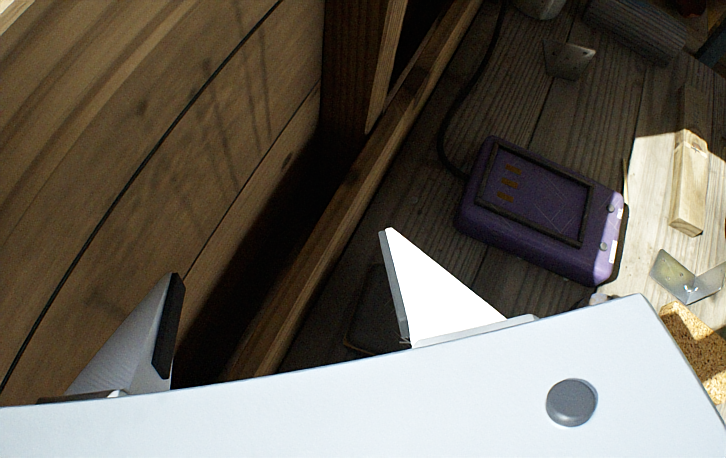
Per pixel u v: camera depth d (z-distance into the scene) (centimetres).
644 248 50.8
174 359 36.2
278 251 52.6
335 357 43.2
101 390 9.6
